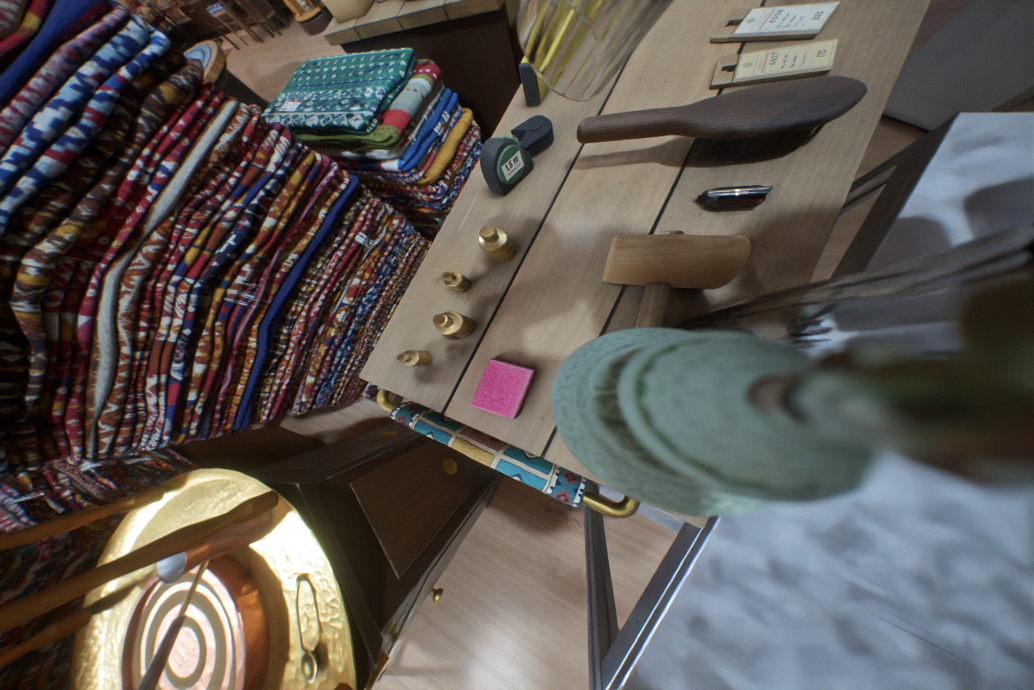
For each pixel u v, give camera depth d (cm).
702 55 29.9
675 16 32.3
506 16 59.4
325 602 32.3
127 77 35.3
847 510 26.1
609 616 39.8
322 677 30.3
